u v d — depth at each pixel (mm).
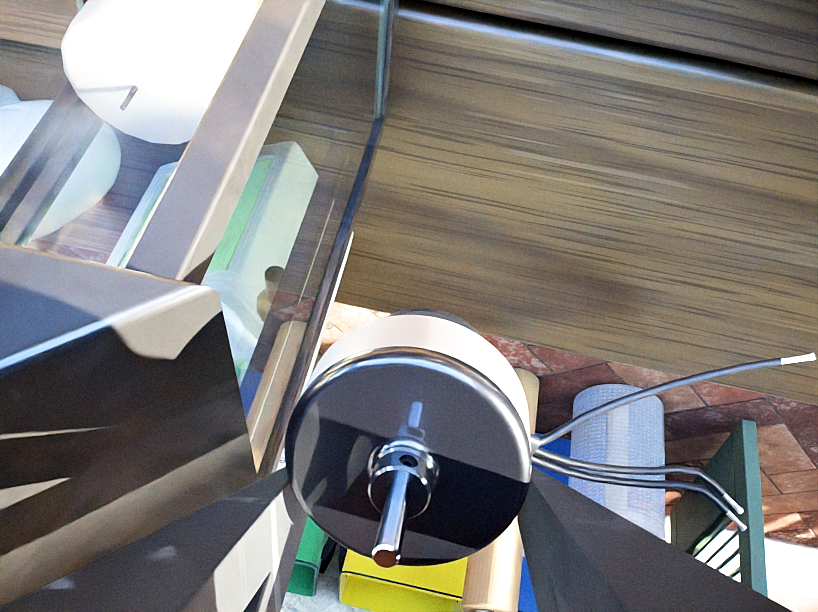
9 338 90
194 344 106
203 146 122
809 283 362
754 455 1801
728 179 320
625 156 321
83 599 72
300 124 170
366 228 393
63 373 95
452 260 401
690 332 412
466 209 366
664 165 320
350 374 92
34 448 104
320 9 158
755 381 437
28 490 111
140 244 110
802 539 2425
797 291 368
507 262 393
